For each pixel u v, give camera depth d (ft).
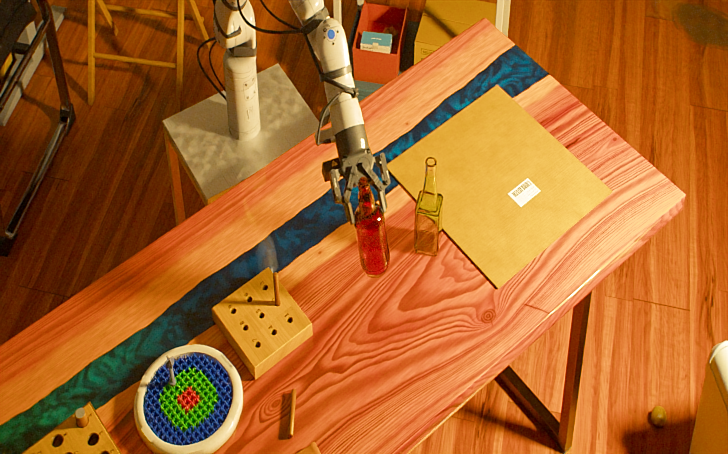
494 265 8.738
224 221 9.056
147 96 13.943
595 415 11.031
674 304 11.883
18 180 13.054
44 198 12.874
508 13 13.441
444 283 8.648
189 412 7.848
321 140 8.098
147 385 8.001
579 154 9.513
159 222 12.637
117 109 13.798
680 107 13.778
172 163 10.393
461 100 9.938
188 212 12.730
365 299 8.554
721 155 13.259
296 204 9.169
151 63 13.617
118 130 13.567
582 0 15.094
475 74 10.152
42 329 8.391
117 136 13.503
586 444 10.828
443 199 9.176
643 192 9.236
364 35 13.122
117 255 12.337
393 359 8.208
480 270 8.727
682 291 11.991
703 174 13.067
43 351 8.265
